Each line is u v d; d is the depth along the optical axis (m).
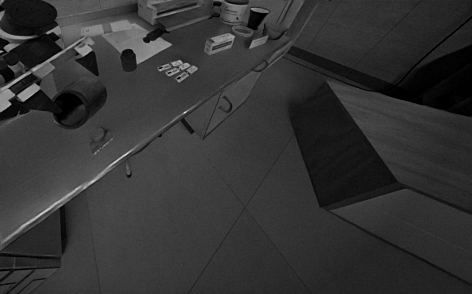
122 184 0.741
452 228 0.445
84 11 0.910
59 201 0.258
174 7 0.898
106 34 0.775
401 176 0.463
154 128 0.362
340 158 0.632
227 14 0.843
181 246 0.584
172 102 0.424
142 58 0.599
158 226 0.627
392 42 1.087
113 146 0.330
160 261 0.556
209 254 0.568
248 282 0.520
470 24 0.857
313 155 0.764
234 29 0.781
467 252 0.459
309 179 0.751
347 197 0.572
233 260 0.557
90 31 0.782
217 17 0.958
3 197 0.263
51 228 0.522
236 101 0.871
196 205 0.678
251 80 0.831
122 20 0.902
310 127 0.827
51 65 0.227
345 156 0.614
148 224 0.632
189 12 0.901
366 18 1.153
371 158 0.529
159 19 0.813
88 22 0.910
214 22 0.892
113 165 0.304
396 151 0.520
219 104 0.683
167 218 0.646
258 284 0.516
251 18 0.783
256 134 0.936
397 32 1.059
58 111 0.225
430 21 0.950
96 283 0.521
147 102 0.425
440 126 0.591
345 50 1.293
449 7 0.891
